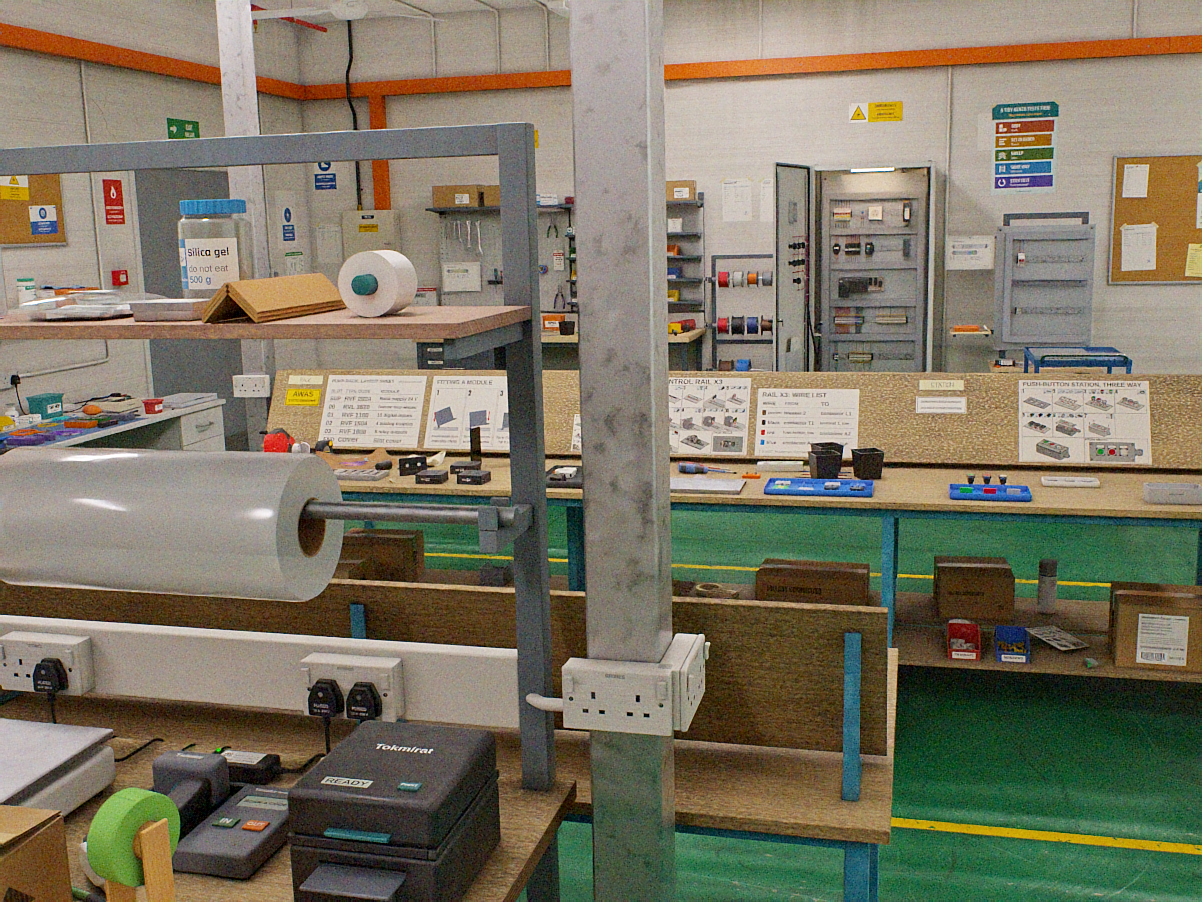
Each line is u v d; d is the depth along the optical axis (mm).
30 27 6474
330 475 1697
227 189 8373
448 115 9079
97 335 1505
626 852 1685
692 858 3253
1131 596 4090
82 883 1549
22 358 6474
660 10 1547
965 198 8283
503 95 8948
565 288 9004
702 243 8716
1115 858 3193
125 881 1296
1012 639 4269
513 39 8856
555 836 1812
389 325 1406
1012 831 3348
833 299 8543
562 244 8950
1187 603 4002
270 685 1863
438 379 4796
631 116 1503
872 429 4331
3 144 6302
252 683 1870
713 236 8752
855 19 8253
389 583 1967
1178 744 3863
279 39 9003
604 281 1549
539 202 8759
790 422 4408
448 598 1950
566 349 9175
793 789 1889
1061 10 7929
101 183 7072
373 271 1496
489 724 1781
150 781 1835
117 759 1878
